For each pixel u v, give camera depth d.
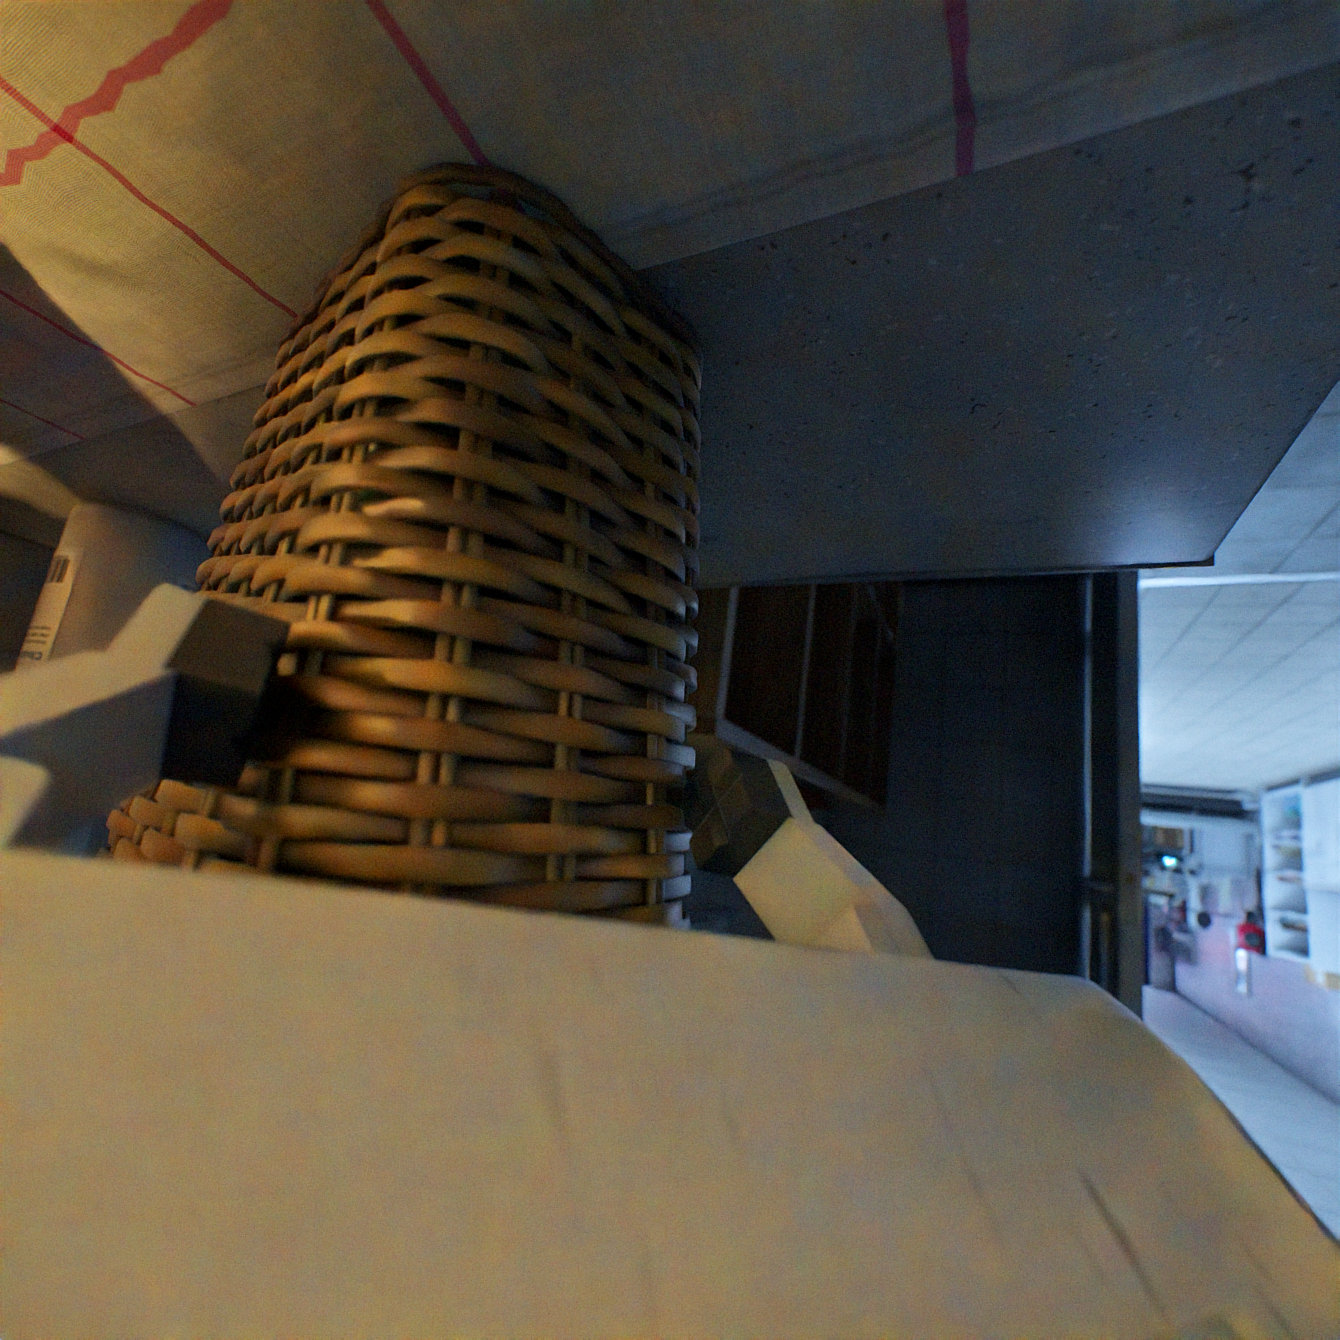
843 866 0.107
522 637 0.099
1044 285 0.126
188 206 0.135
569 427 0.115
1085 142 0.101
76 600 0.300
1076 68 0.091
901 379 0.157
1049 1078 0.080
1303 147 0.097
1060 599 2.247
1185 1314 0.064
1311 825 4.839
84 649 0.298
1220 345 0.134
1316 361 0.135
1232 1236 0.076
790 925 0.113
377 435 0.098
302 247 0.141
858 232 0.121
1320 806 4.717
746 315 0.144
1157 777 6.047
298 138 0.117
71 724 0.061
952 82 0.095
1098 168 0.104
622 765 0.111
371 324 0.109
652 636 0.120
